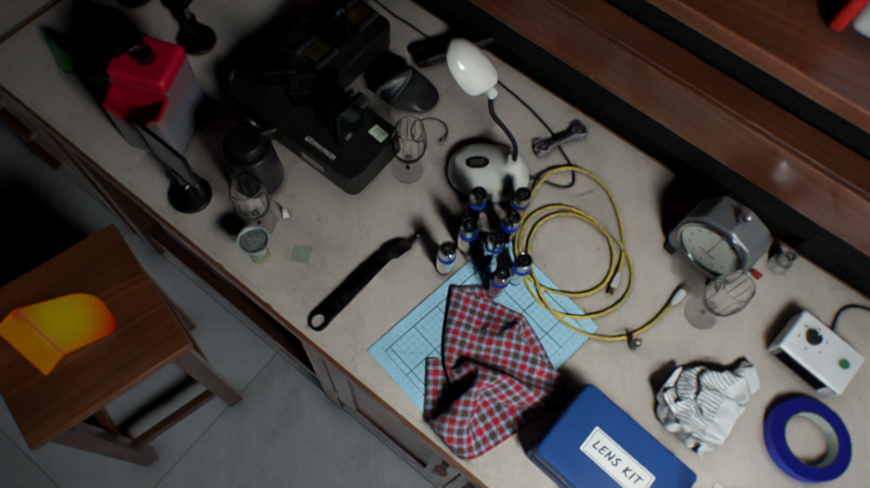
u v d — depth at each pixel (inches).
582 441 36.43
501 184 44.28
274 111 44.13
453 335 40.69
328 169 43.19
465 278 42.92
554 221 45.05
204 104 46.83
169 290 76.22
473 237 41.32
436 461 52.22
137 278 52.07
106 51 48.64
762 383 41.32
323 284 42.35
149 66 41.01
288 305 41.67
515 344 40.33
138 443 62.94
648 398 40.55
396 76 45.85
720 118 37.96
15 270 76.20
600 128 48.29
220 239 43.21
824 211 38.08
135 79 40.77
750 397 40.29
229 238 43.27
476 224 40.97
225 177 45.04
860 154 37.89
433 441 38.84
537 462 37.61
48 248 77.47
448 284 42.69
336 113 40.38
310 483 68.76
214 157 45.61
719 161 43.91
